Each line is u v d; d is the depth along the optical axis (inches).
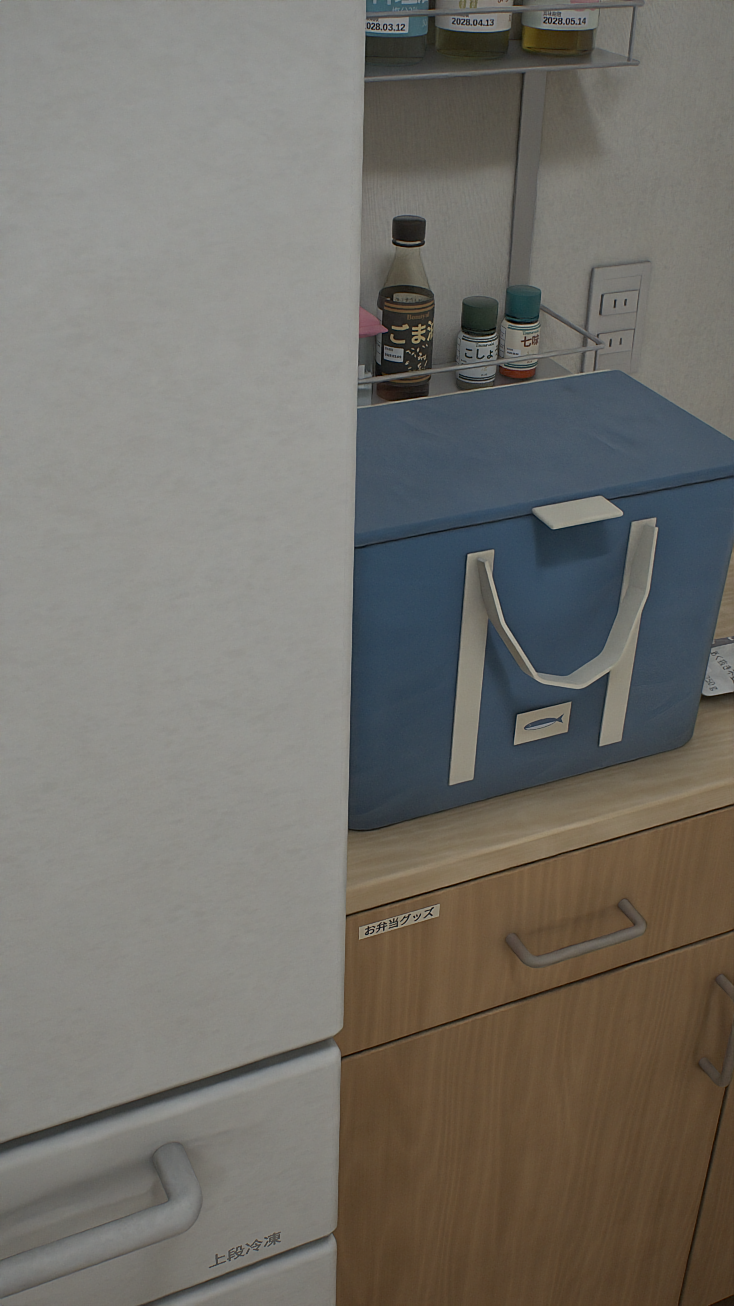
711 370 68.34
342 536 27.23
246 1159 34.90
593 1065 57.29
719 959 57.33
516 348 59.63
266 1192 35.84
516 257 60.82
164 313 23.63
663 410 51.27
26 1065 30.45
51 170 21.80
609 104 59.30
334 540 27.20
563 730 50.28
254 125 22.74
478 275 60.65
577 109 58.81
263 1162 35.22
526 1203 60.13
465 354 58.32
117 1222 31.65
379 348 57.13
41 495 24.30
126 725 27.29
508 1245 61.12
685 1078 60.50
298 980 32.61
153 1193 34.10
